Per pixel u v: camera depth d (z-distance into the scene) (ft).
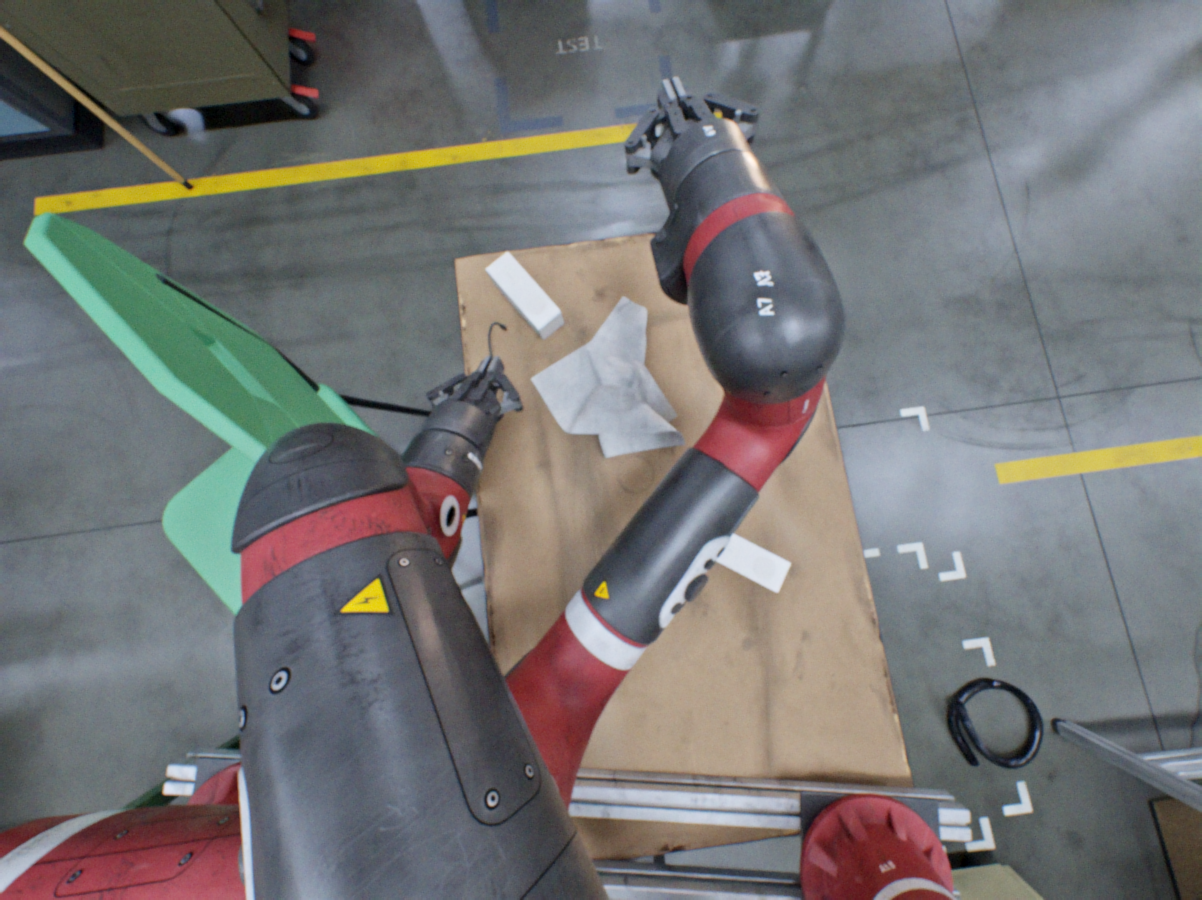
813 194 4.911
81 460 4.564
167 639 4.304
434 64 5.194
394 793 0.368
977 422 4.529
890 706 1.969
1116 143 4.960
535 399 2.185
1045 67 5.106
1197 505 4.390
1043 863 3.961
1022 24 5.190
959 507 4.409
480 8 5.297
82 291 0.993
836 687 1.983
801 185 4.928
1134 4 5.210
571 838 0.426
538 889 0.360
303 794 0.367
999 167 4.934
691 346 2.216
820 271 0.725
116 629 4.323
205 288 4.821
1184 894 3.904
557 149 5.019
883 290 4.742
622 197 4.929
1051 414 4.534
